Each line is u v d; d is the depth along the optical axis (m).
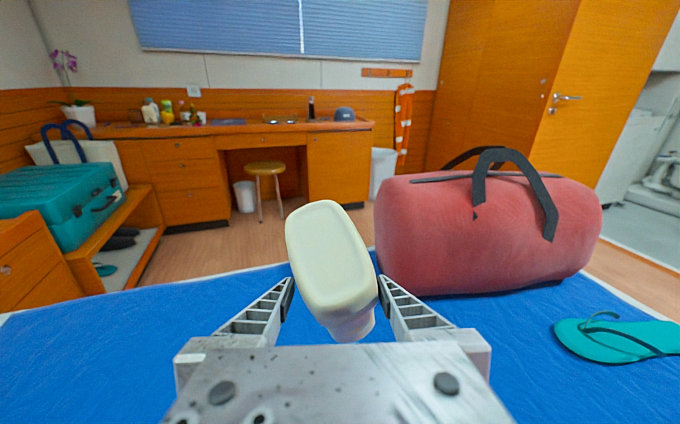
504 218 0.533
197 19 1.796
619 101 1.640
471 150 0.606
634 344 0.491
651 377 0.451
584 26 1.320
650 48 1.533
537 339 0.514
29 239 0.854
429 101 2.647
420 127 2.739
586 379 0.446
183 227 1.961
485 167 0.561
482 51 2.051
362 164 2.168
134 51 1.779
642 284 1.561
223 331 0.103
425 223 0.527
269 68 2.076
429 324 0.111
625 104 1.670
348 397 0.060
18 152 1.344
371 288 0.130
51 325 0.521
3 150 1.266
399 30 2.257
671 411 0.404
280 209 2.150
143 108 1.603
